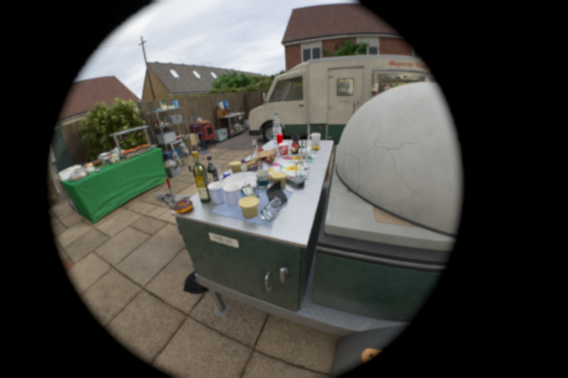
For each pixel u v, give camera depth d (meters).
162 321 1.319
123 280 1.697
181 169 4.677
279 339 1.158
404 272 0.609
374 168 0.763
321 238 0.731
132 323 1.289
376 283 0.684
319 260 0.756
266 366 1.007
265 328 1.238
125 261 1.940
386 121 0.736
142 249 2.110
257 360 1.046
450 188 0.522
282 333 1.193
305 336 1.155
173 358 1.060
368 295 0.729
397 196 0.686
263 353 1.086
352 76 4.248
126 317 1.334
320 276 0.796
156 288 1.609
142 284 1.653
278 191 1.002
